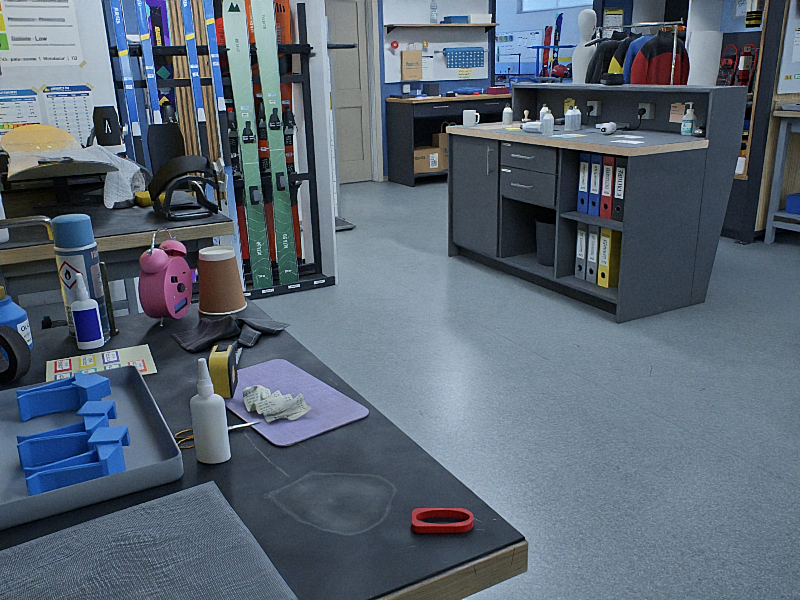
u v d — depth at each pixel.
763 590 1.816
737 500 2.179
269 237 4.486
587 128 4.285
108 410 0.867
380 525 0.709
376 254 5.070
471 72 8.308
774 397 2.817
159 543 0.682
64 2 3.330
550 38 10.626
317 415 0.926
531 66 11.881
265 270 4.229
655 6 9.307
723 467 2.354
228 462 0.829
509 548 0.678
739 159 5.077
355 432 0.888
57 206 2.249
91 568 0.641
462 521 0.711
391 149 7.979
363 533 0.698
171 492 0.774
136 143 3.695
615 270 3.860
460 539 0.685
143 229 1.897
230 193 3.987
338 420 0.912
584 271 4.001
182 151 2.155
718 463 2.377
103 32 3.437
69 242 1.173
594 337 3.465
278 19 4.097
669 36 6.410
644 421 2.661
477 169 4.517
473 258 4.840
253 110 3.986
